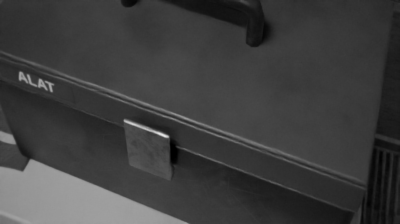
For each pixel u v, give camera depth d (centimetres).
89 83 49.5
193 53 51.7
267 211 51.5
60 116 54.9
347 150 45.3
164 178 52.3
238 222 55.0
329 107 47.9
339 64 50.9
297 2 56.0
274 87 49.3
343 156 44.9
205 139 47.9
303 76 50.0
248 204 52.0
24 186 62.7
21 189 62.5
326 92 48.9
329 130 46.5
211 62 51.0
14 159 64.5
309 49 52.1
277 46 52.3
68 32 53.3
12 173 63.7
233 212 54.1
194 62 51.0
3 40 52.6
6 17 54.5
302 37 53.0
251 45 52.0
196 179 52.7
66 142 58.0
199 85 49.4
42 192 62.3
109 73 50.2
